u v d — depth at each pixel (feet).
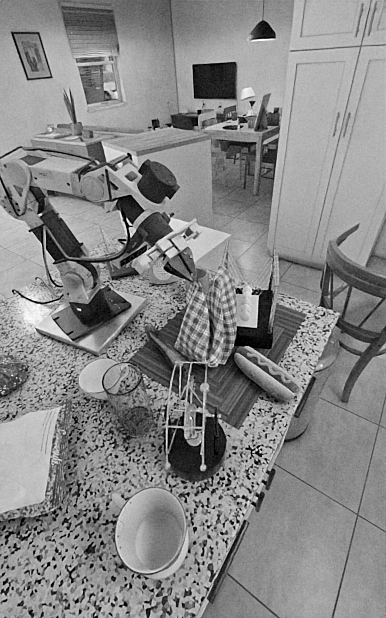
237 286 2.858
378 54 4.918
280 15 15.094
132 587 1.255
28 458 1.530
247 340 2.209
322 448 4.511
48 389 2.069
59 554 1.356
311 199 6.975
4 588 1.273
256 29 10.747
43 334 2.502
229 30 16.746
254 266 8.477
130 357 2.254
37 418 1.751
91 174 1.600
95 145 11.015
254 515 3.901
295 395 1.922
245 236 9.888
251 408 1.869
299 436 4.623
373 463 4.298
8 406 1.980
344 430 4.702
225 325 2.140
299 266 8.349
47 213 2.026
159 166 1.643
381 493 4.000
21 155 1.816
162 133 8.944
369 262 8.308
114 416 1.883
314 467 4.310
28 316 2.696
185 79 19.787
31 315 2.705
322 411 4.977
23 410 1.950
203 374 2.092
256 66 17.007
